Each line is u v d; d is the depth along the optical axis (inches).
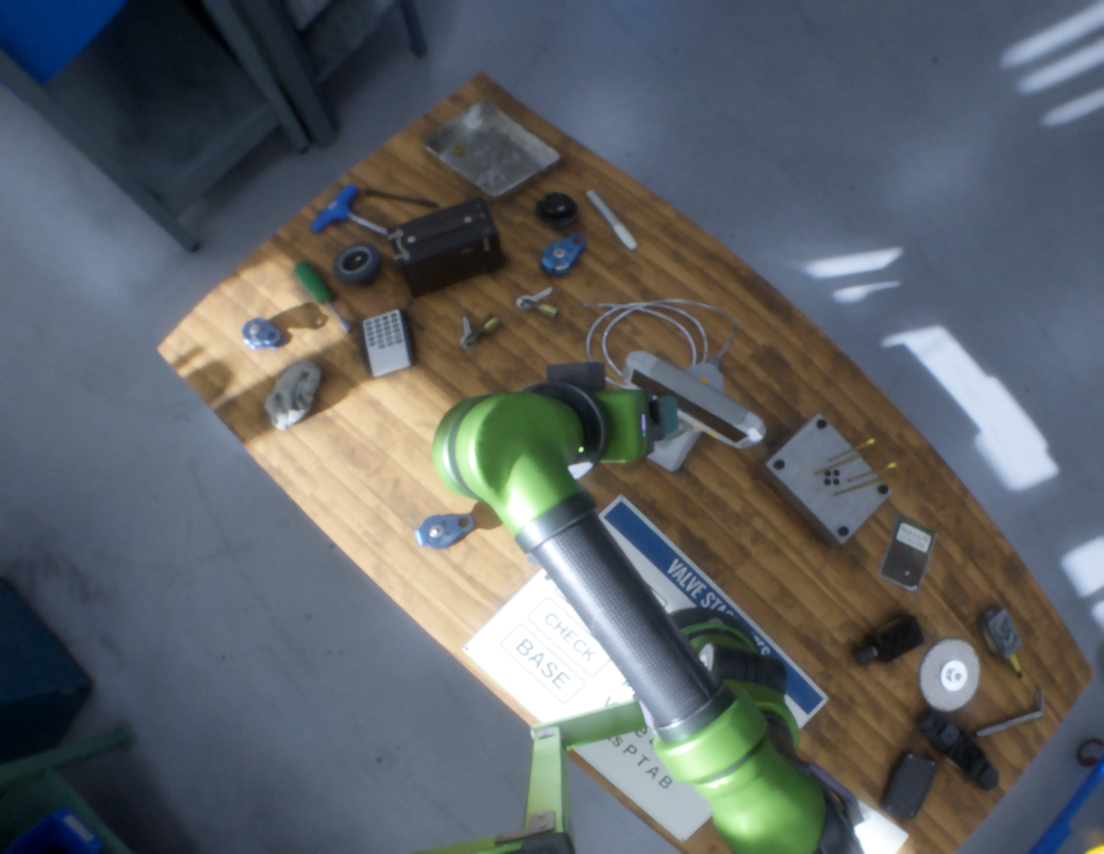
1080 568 75.41
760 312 34.75
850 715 37.37
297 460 32.87
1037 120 69.26
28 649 55.80
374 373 32.35
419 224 28.08
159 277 59.46
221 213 59.54
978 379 71.52
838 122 66.44
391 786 68.55
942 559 37.19
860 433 35.98
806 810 13.96
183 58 51.41
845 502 34.42
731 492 35.52
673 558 35.42
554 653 35.21
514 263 33.04
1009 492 73.19
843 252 68.30
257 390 32.11
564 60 62.05
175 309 60.18
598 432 15.19
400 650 67.44
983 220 69.76
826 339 35.28
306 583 65.71
